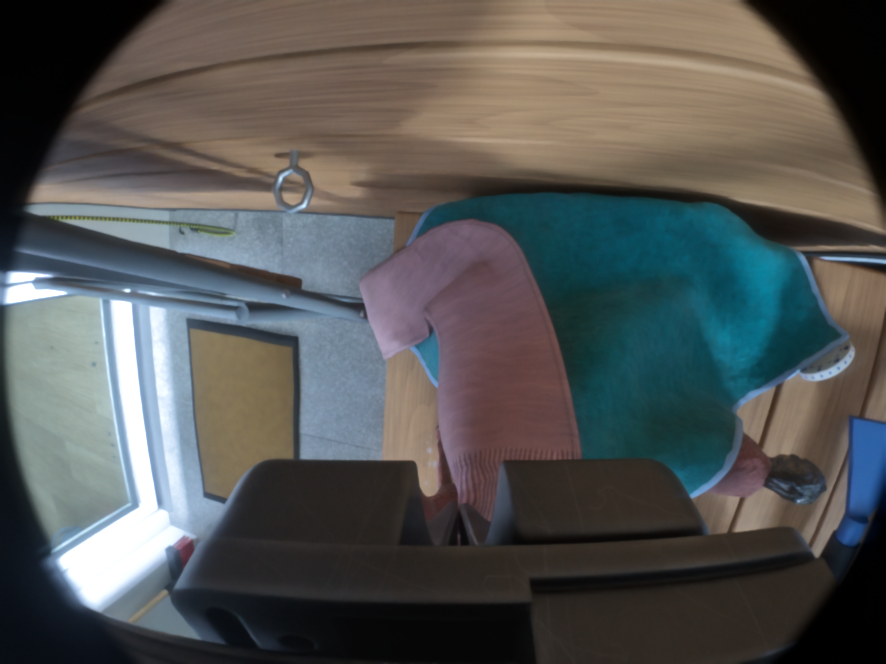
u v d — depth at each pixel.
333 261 0.938
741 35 0.076
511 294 0.251
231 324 1.049
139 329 1.130
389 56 0.117
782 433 0.272
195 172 0.360
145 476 1.212
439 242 0.300
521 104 0.146
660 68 0.102
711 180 0.217
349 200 0.547
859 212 0.204
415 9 0.088
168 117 0.181
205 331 1.064
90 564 0.980
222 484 1.175
